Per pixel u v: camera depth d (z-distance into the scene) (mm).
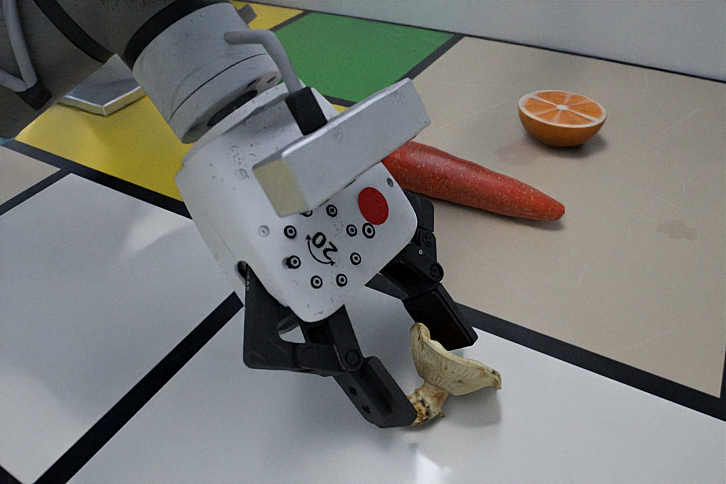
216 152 259
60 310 386
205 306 385
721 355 337
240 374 340
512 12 719
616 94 615
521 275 399
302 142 224
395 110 261
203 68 262
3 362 352
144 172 521
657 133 547
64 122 608
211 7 267
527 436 302
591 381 327
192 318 377
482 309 375
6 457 300
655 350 343
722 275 391
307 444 303
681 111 581
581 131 496
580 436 300
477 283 394
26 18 259
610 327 358
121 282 407
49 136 585
